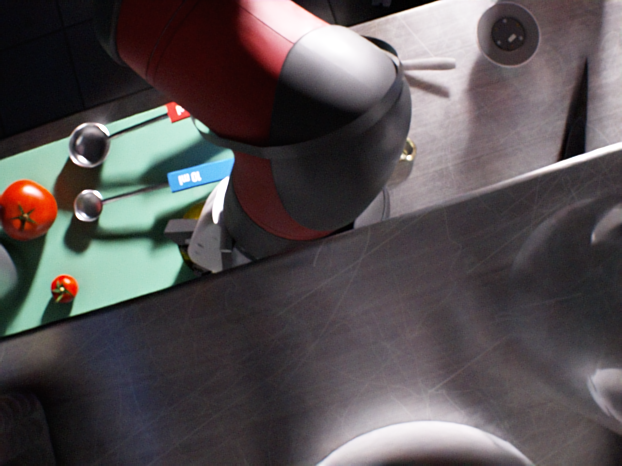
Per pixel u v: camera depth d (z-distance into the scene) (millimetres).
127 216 878
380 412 314
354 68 414
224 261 604
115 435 316
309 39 420
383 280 318
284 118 413
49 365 320
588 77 872
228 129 439
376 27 885
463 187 868
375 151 418
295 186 437
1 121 1824
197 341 318
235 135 439
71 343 320
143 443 316
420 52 881
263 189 466
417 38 883
